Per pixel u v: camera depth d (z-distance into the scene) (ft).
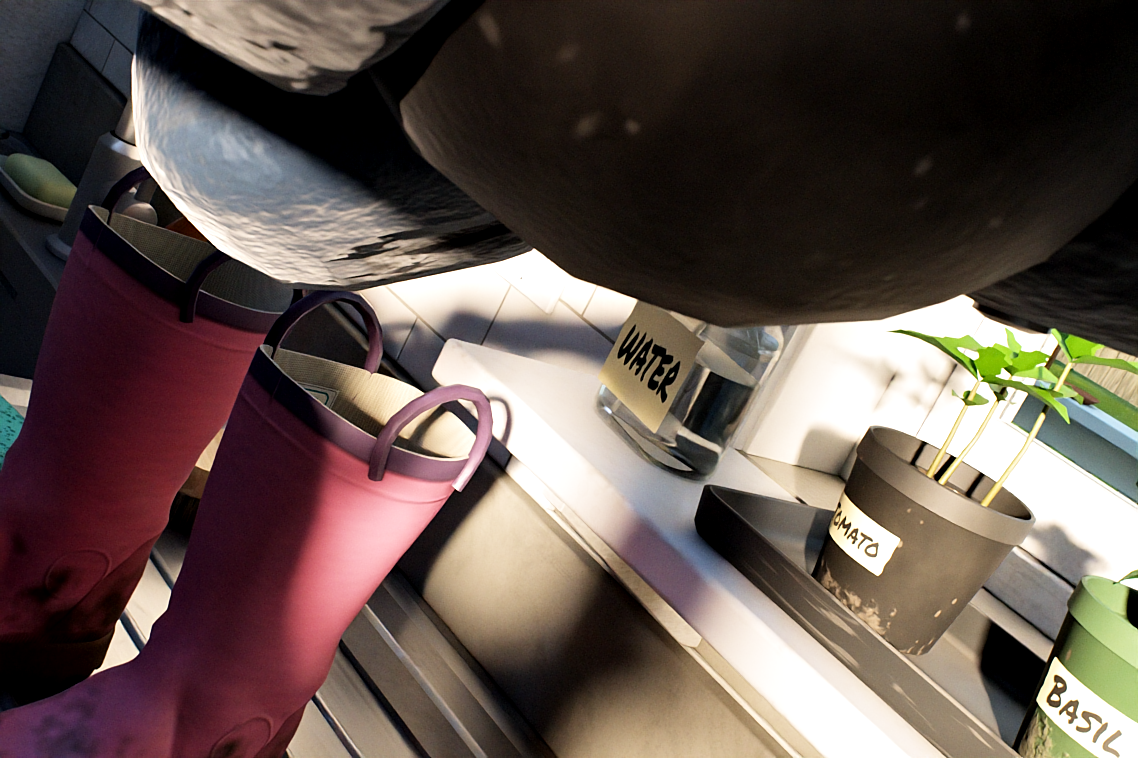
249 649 2.197
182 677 2.195
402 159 0.214
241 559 2.158
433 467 2.177
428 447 2.383
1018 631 2.769
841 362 3.038
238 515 2.153
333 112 0.213
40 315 4.244
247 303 2.626
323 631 2.259
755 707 2.887
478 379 2.701
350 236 0.230
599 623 3.105
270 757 2.350
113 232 2.332
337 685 3.012
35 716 2.164
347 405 2.393
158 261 2.595
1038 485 2.910
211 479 2.206
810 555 2.556
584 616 3.137
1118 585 2.167
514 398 2.633
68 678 2.595
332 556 2.168
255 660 2.206
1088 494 2.840
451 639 3.385
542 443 2.557
